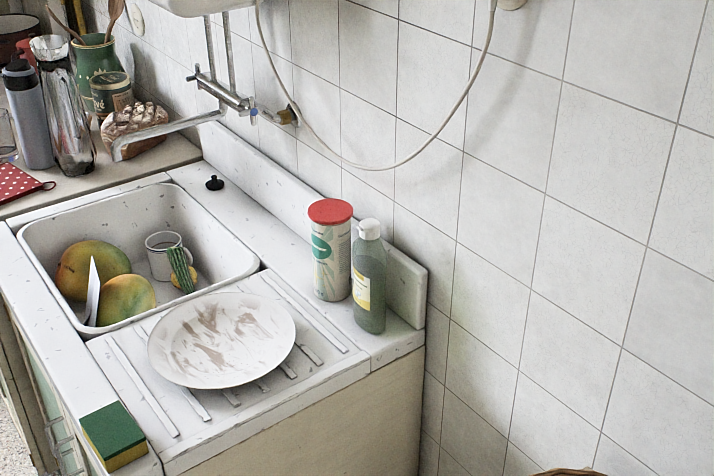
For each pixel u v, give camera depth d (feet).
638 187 2.691
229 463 3.635
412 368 4.233
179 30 5.614
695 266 2.605
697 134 2.433
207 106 5.658
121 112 5.864
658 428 2.997
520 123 3.062
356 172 4.227
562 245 3.096
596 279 3.004
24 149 5.647
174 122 4.622
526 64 2.931
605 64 2.632
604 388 3.173
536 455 3.723
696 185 2.497
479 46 3.108
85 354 3.961
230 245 4.973
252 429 3.627
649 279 2.787
